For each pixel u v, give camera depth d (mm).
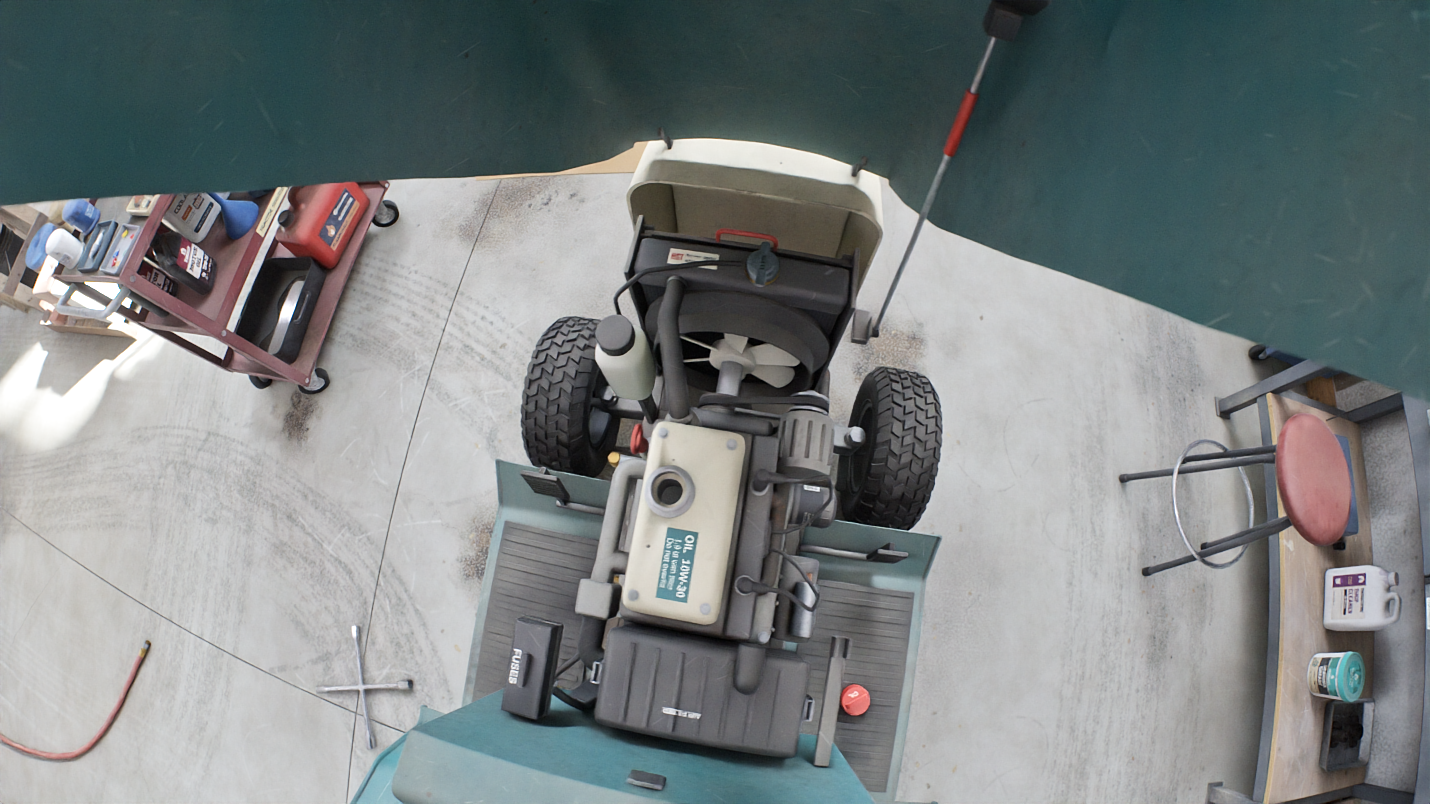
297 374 1338
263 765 1224
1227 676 1325
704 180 798
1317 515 844
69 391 1538
